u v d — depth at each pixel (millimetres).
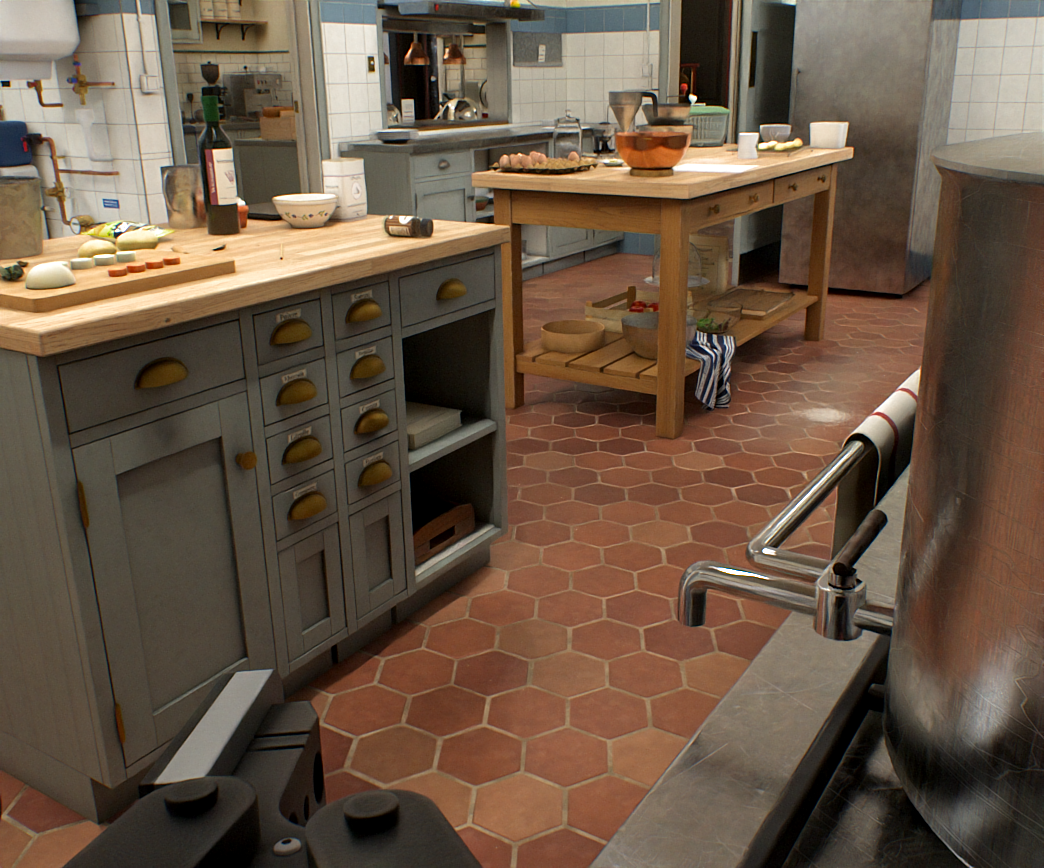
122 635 1695
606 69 7074
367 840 90
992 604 417
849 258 5821
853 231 5767
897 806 552
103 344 1577
